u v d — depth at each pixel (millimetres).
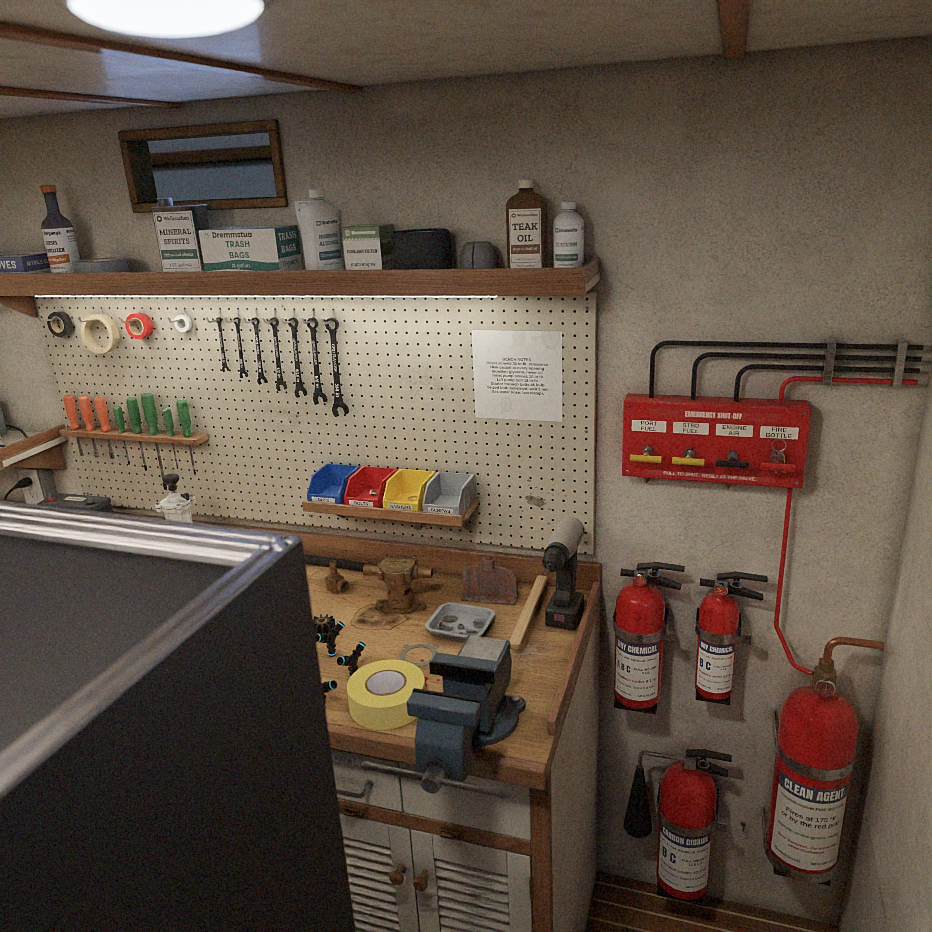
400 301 1722
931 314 1432
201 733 712
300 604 864
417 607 1787
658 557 1772
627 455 1646
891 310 1450
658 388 1636
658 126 1463
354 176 1679
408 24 954
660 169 1488
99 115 1818
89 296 1852
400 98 1591
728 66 1394
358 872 1591
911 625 1475
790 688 1785
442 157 1607
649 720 1934
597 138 1503
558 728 1405
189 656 688
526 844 1414
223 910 766
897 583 1605
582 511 1764
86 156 1867
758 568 1707
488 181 1595
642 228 1535
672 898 1929
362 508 1787
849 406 1532
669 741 1938
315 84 1438
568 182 1548
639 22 1024
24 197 1964
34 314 2074
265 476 2008
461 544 1924
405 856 1525
